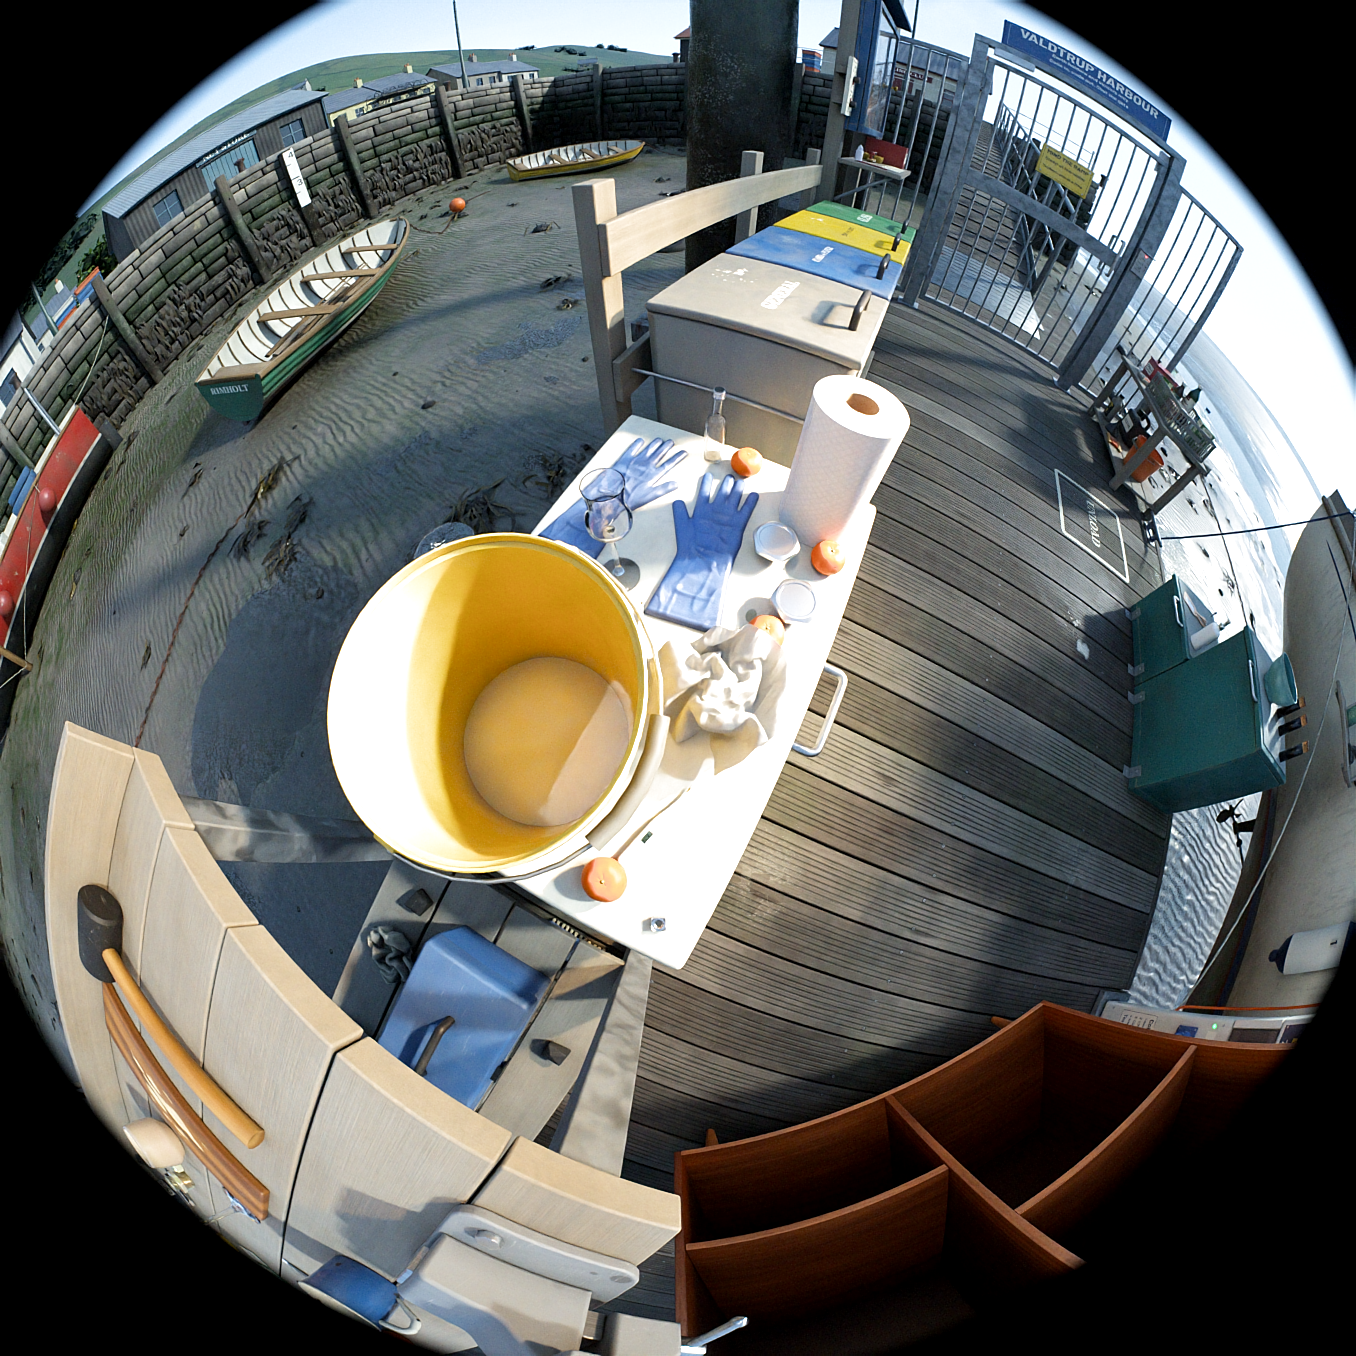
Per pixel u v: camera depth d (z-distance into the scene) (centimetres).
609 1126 22.3
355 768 29.7
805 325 59.1
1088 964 75.6
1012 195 101.2
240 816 32.7
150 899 15.5
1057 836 93.4
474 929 67.1
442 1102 15.7
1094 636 117.7
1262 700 45.3
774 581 62.3
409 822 30.8
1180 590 92.7
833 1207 43.4
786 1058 76.3
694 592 61.0
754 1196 47.8
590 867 45.4
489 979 52.8
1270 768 39.9
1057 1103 41.9
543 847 27.4
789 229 85.5
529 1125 50.7
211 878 19.1
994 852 93.8
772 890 93.6
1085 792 97.6
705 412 80.7
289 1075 12.5
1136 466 129.5
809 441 49.9
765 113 79.4
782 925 90.1
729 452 72.0
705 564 62.6
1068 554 131.0
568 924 91.2
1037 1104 47.9
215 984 14.2
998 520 135.0
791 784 102.7
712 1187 49.9
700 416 82.3
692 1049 78.2
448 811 38.5
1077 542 133.5
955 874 92.3
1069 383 177.8
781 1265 21.0
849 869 94.6
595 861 45.9
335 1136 11.0
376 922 66.0
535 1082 55.3
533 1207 10.8
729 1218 44.4
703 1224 40.6
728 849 49.1
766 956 87.2
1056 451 155.7
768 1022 80.6
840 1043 77.1
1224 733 58.5
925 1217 22.7
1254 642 52.0
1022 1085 52.5
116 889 14.5
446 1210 9.6
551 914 92.1
